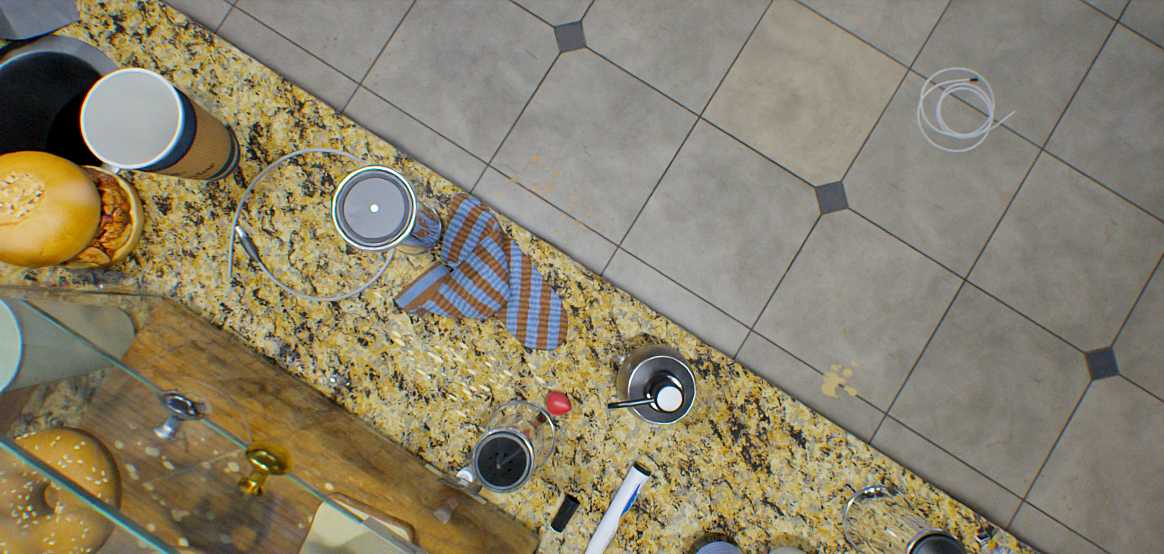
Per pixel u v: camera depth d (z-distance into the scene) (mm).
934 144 1550
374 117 1561
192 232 622
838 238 1541
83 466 434
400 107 1562
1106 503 1501
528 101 1563
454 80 1566
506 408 601
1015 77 1565
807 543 603
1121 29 1572
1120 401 1516
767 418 611
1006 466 1507
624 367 525
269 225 623
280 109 630
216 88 631
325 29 1575
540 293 614
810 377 1520
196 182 626
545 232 1543
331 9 1578
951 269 1536
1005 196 1547
